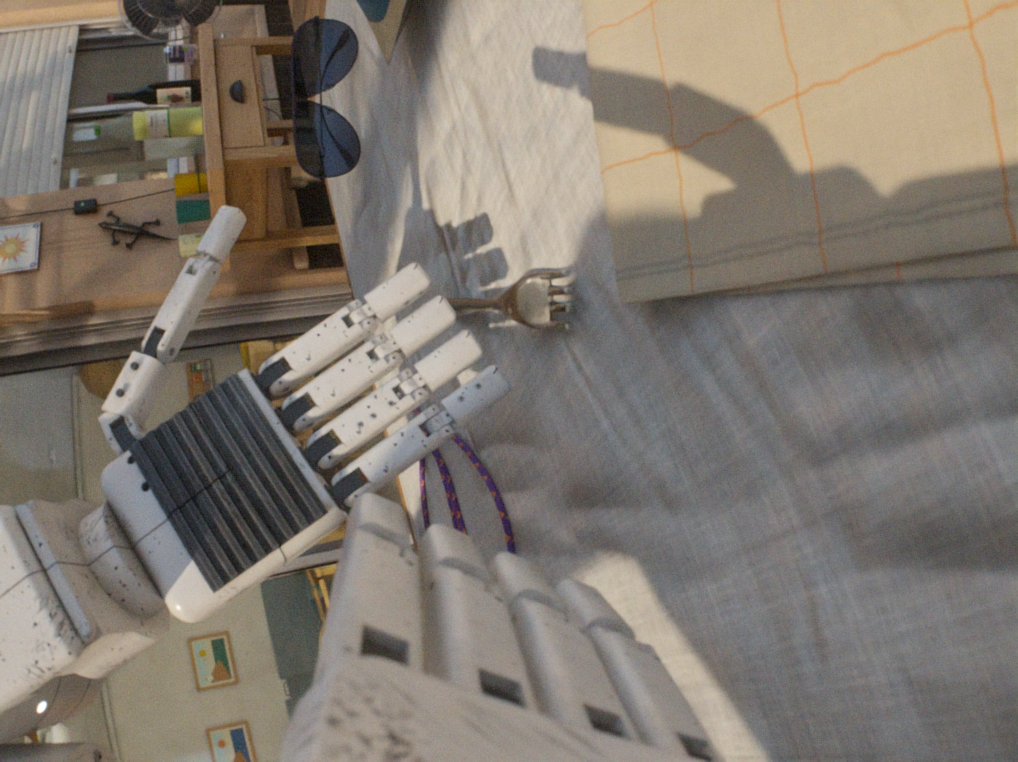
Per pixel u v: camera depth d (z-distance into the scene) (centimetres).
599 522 28.0
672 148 19.6
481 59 32.1
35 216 200.5
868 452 15.1
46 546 21.7
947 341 12.7
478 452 40.8
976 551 12.5
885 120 12.9
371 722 6.8
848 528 15.9
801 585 17.6
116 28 268.5
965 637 12.8
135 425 27.3
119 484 26.0
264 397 27.7
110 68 257.9
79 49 264.5
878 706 15.2
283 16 279.4
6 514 21.4
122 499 25.8
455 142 37.0
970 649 12.6
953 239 12.0
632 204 20.8
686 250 19.7
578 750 8.0
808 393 16.7
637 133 20.4
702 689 22.5
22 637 20.1
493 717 7.8
